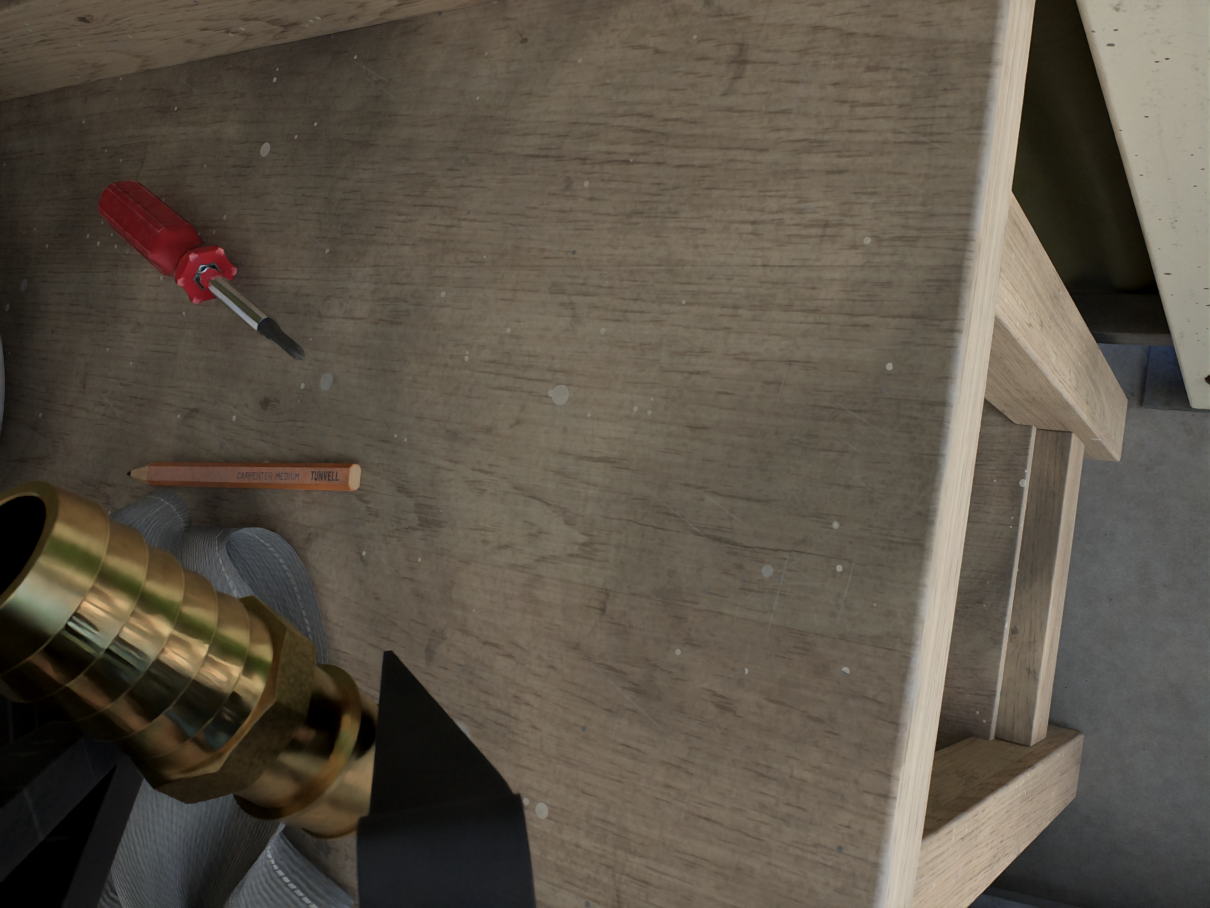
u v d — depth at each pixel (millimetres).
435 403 431
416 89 467
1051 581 914
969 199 320
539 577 389
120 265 582
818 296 343
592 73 411
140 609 139
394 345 450
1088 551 1083
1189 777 1001
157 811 402
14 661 128
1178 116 425
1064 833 1055
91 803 160
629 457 375
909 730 308
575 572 380
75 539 132
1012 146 342
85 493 567
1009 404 837
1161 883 1001
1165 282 648
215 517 501
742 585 343
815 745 321
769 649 334
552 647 381
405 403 441
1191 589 1025
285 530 471
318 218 491
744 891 327
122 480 549
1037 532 927
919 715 313
